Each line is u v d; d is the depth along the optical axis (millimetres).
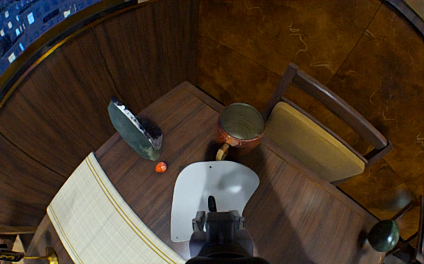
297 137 450
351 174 407
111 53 493
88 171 235
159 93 981
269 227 275
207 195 273
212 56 986
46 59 204
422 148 439
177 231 215
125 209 227
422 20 173
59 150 422
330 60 575
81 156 590
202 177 269
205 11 746
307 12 486
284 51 685
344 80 591
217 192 280
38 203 277
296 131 435
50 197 381
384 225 229
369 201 932
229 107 299
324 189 344
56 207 153
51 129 346
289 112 406
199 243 99
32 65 148
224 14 705
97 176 239
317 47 573
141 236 210
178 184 253
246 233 118
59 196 170
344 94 633
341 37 475
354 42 452
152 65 774
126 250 184
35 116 238
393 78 418
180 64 979
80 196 200
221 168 278
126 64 611
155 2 498
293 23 558
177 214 240
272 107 483
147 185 268
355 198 1024
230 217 109
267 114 510
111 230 194
